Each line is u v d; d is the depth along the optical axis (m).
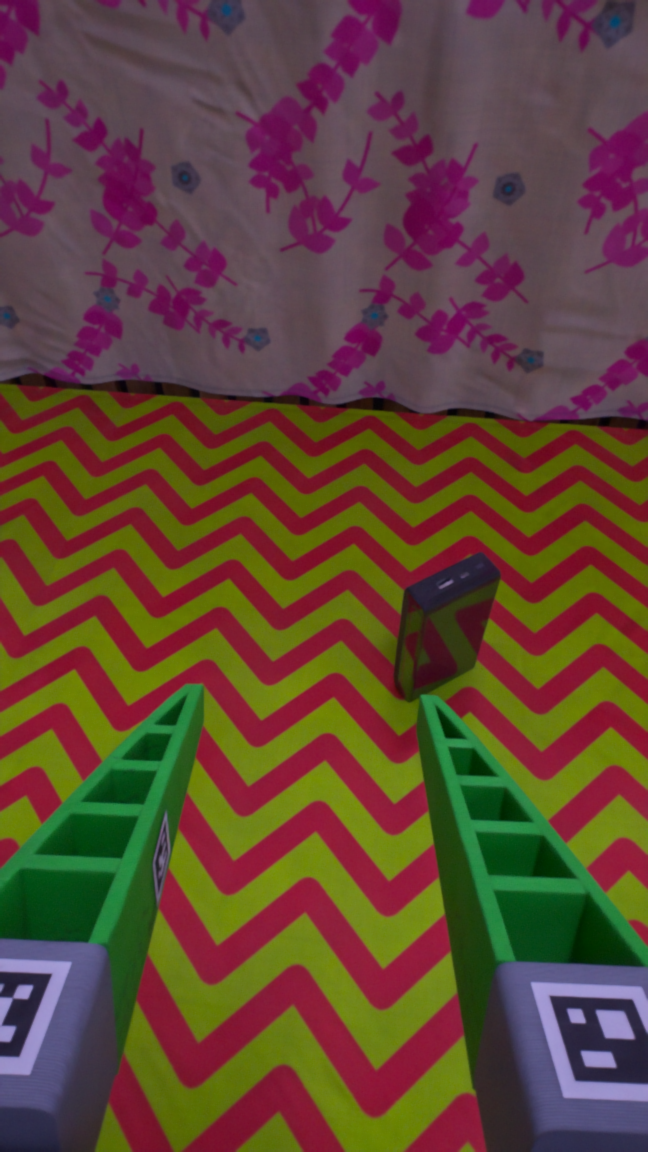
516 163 0.678
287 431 0.885
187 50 0.636
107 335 0.900
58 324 0.881
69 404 0.923
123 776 0.147
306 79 0.641
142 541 0.781
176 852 0.580
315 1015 0.510
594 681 0.668
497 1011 0.101
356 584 0.741
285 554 0.766
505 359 0.839
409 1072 0.489
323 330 0.834
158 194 0.743
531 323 0.792
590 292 0.759
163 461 0.856
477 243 0.741
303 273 0.790
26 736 0.644
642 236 0.713
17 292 0.861
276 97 0.662
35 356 0.940
